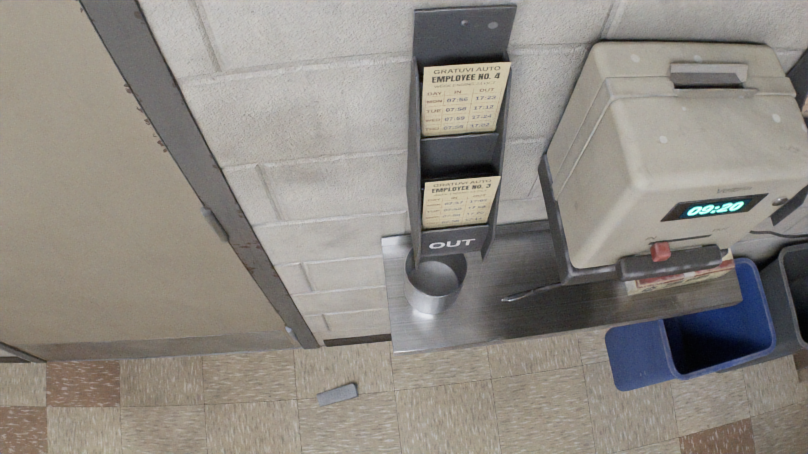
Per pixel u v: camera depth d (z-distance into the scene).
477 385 1.895
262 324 1.607
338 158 0.824
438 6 0.563
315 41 0.592
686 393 1.873
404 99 0.707
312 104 0.695
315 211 0.971
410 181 0.819
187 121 0.683
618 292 1.099
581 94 0.655
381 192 0.934
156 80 0.602
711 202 0.588
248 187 0.868
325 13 0.555
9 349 1.673
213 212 0.919
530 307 1.088
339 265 1.223
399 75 0.662
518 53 0.645
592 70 0.612
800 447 1.779
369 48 0.613
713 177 0.544
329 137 0.767
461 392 1.886
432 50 0.616
